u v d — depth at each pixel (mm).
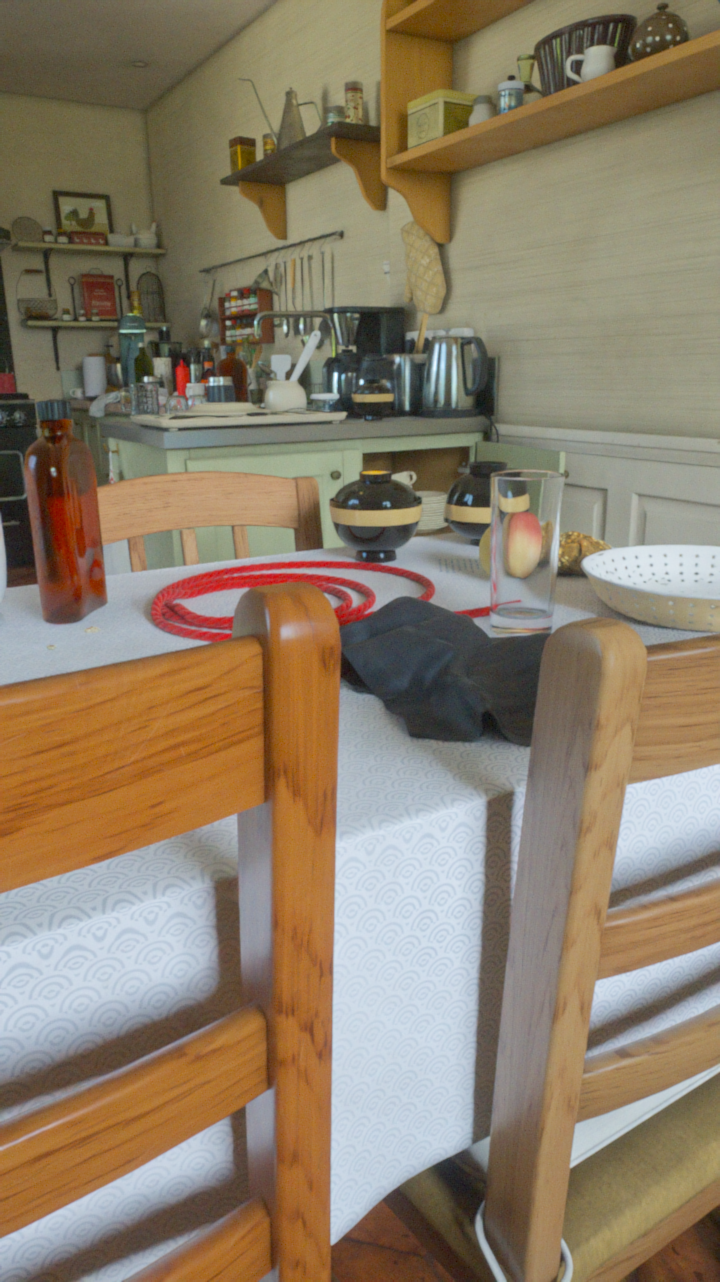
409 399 2732
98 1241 452
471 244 2619
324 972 380
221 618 833
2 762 262
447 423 2555
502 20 2365
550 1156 519
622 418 2228
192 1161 467
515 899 493
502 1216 560
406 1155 551
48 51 4156
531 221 2392
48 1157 325
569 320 2330
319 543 1275
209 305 4549
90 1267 454
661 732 441
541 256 2381
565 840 449
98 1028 417
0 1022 391
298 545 1277
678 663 427
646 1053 541
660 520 2151
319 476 2419
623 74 1785
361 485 1100
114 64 4344
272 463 2334
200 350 4806
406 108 2522
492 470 1186
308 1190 421
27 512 4752
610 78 1814
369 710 643
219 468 2264
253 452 2322
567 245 2294
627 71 1775
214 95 4288
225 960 443
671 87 1839
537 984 489
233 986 449
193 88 4486
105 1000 415
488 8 2296
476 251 2605
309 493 1256
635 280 2124
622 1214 607
